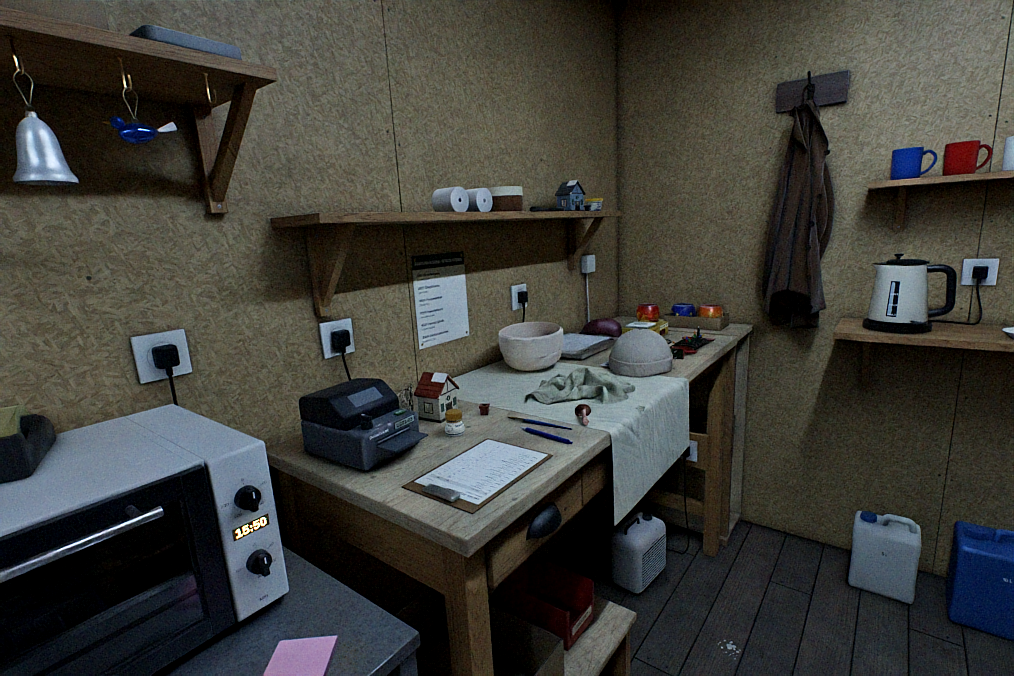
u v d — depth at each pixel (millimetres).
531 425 1132
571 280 2050
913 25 1605
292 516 1095
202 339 973
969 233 1623
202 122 921
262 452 705
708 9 1941
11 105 740
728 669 1527
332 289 1128
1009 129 1523
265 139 1034
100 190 831
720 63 1953
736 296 2089
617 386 1273
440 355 1491
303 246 1120
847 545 2024
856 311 1848
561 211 1611
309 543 1117
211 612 667
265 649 675
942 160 1627
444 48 1398
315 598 766
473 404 1290
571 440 1041
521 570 1542
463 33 1450
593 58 2034
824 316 1913
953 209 1634
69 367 819
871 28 1667
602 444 1047
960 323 1665
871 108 1708
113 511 571
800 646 1596
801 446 2053
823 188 1760
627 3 2117
